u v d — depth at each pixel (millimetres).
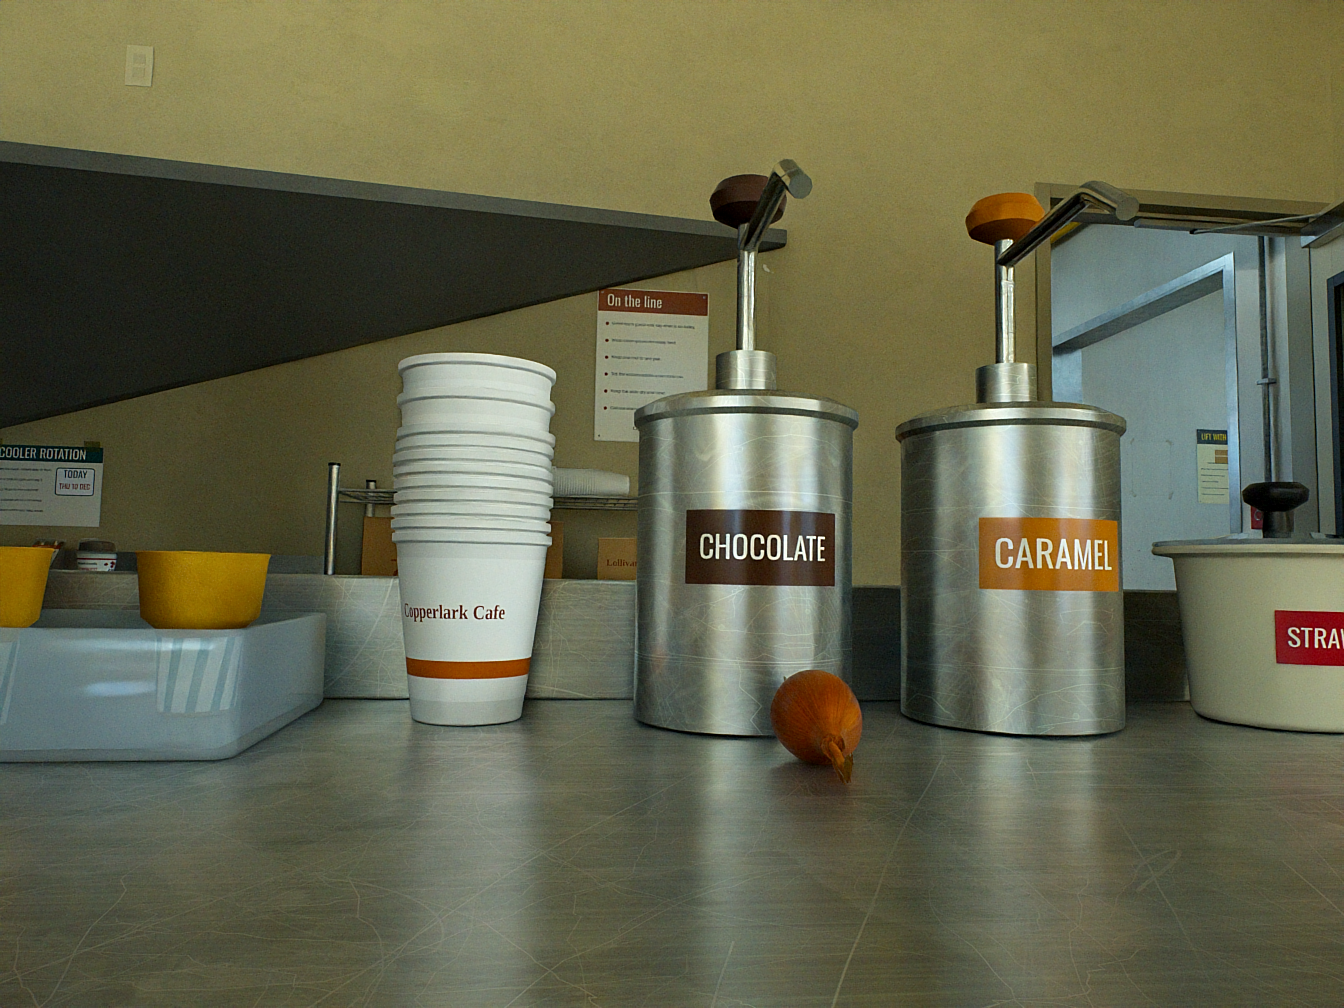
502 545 440
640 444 476
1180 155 2865
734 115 2707
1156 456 5103
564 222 2328
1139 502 5071
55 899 205
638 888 220
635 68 2683
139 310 2170
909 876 232
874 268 2722
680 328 2638
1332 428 2762
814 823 280
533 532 455
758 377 474
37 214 1873
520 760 364
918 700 475
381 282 2322
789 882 226
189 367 2384
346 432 2512
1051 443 447
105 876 221
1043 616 440
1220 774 363
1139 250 3915
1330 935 198
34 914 196
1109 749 412
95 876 221
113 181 1859
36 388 2291
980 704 446
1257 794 330
